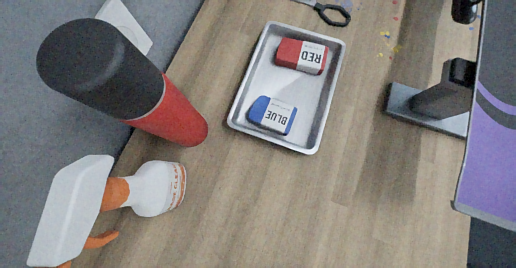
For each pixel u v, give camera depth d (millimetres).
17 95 173
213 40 427
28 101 182
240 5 450
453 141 368
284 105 357
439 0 451
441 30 430
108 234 188
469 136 228
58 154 227
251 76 390
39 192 221
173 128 243
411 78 401
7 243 208
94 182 162
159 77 185
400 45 420
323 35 393
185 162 360
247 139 371
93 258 310
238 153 364
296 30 397
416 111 364
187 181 352
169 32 337
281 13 444
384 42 423
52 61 131
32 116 189
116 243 327
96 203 165
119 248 325
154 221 335
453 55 414
